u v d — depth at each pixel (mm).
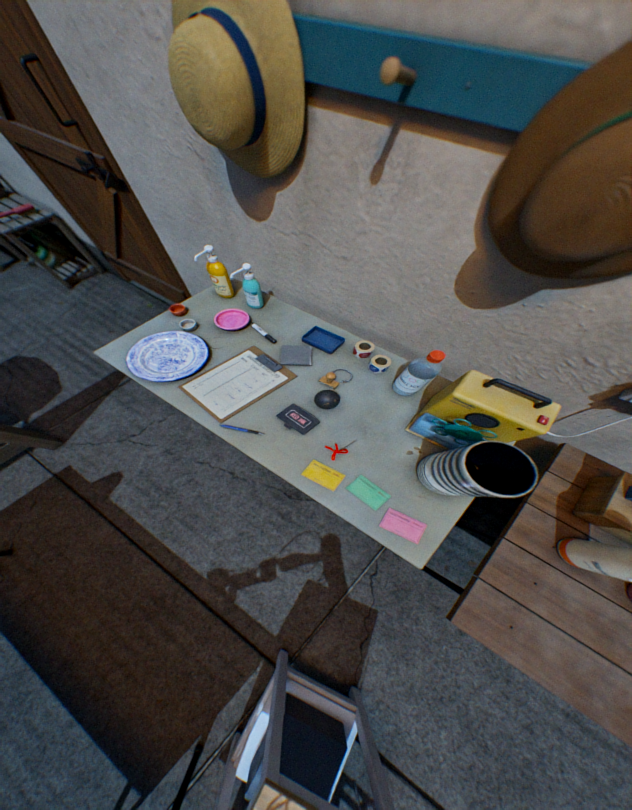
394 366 931
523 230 408
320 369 922
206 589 1232
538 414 611
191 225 1051
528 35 334
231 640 1152
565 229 372
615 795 968
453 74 380
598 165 313
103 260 2036
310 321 1020
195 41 436
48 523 1349
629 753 1014
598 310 536
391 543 685
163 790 962
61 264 2139
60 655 1125
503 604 630
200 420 833
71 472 1464
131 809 942
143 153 870
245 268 870
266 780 616
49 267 1910
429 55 378
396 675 1107
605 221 344
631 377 609
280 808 592
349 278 828
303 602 1214
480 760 1003
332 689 1086
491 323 690
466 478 538
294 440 806
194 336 952
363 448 797
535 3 315
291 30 428
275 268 986
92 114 851
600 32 308
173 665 1115
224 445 1541
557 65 331
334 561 1287
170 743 1015
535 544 687
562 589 644
